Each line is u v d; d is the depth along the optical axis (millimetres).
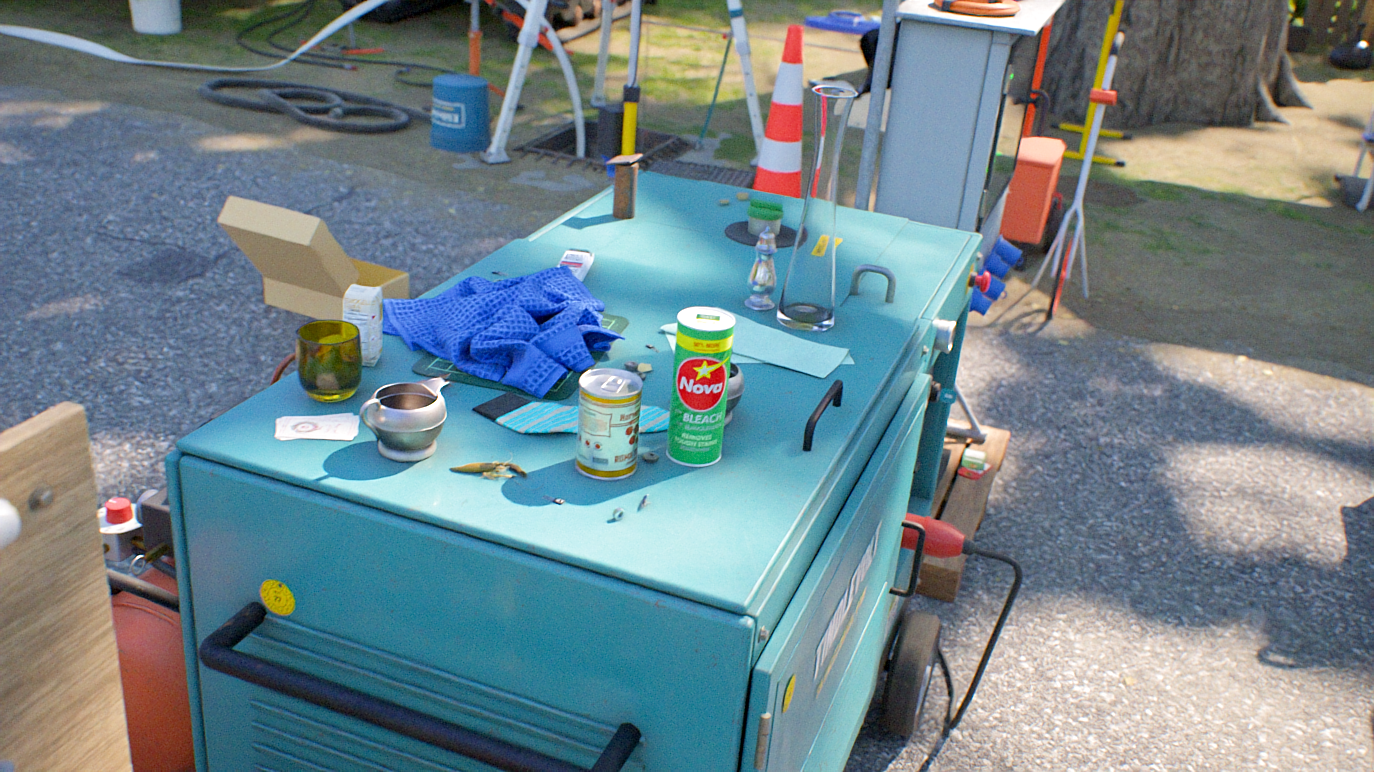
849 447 1653
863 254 2315
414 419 1468
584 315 1835
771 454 1588
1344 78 9541
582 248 2238
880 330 1972
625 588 1338
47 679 960
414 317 1860
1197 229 5943
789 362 1830
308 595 1506
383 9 8519
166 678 2016
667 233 2334
